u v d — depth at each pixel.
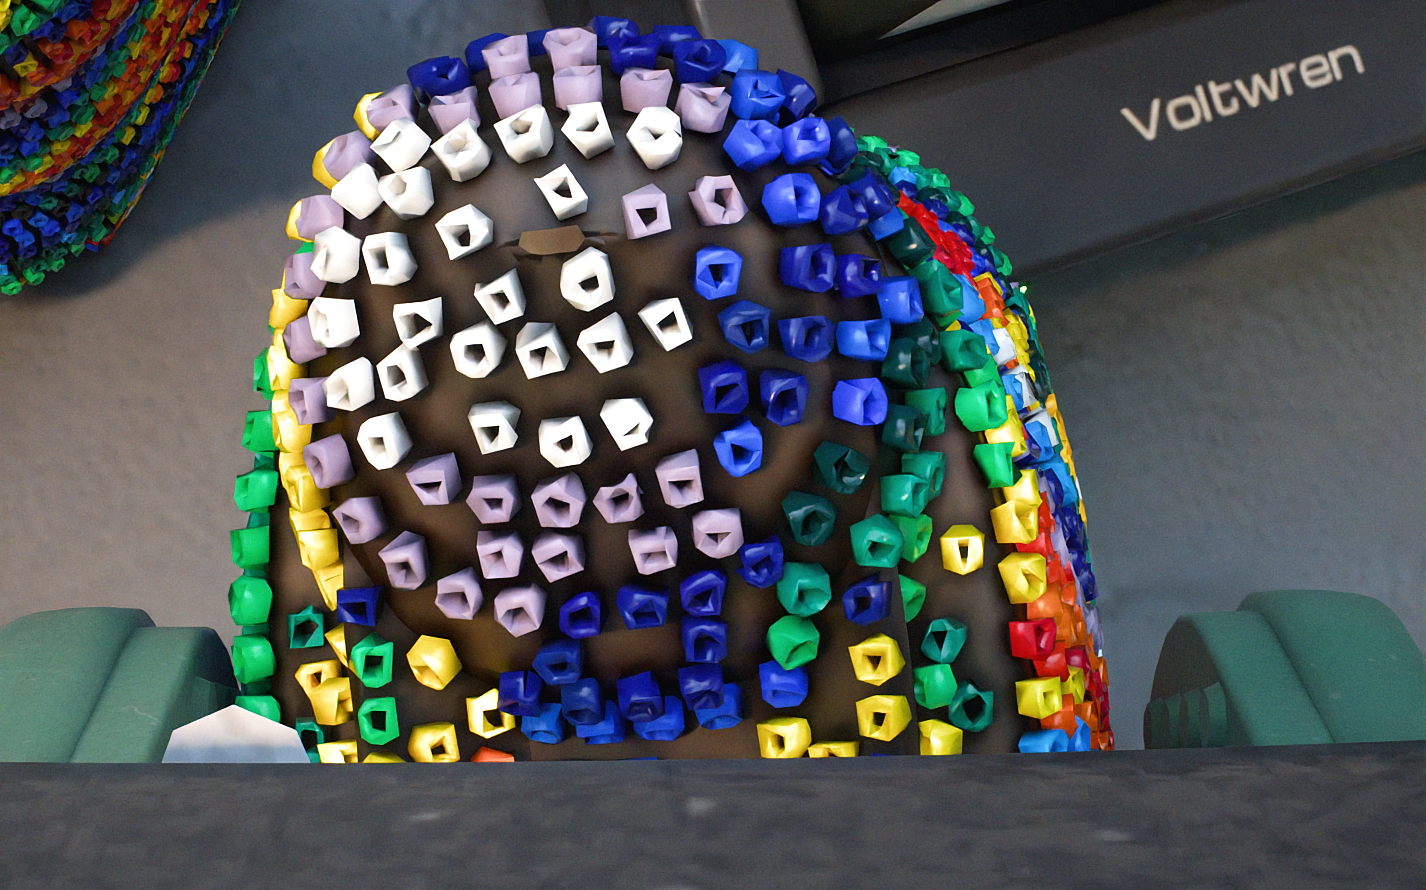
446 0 0.304
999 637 0.116
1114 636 0.321
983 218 0.266
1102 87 0.270
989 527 0.115
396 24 0.303
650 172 0.105
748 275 0.106
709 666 0.112
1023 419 0.137
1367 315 0.332
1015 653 0.115
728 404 0.106
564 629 0.110
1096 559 0.320
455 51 0.304
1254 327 0.327
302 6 0.300
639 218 0.103
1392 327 0.332
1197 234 0.326
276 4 0.300
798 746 0.114
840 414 0.109
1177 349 0.325
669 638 0.112
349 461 0.111
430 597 0.113
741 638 0.113
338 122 0.301
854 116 0.263
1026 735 0.115
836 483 0.108
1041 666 0.117
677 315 0.104
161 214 0.295
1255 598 0.122
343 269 0.108
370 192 0.108
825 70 0.292
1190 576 0.323
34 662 0.115
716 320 0.106
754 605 0.112
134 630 0.121
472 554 0.111
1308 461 0.328
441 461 0.108
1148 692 0.321
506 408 0.107
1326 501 0.329
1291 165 0.275
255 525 0.123
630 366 0.107
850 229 0.108
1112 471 0.322
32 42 0.209
